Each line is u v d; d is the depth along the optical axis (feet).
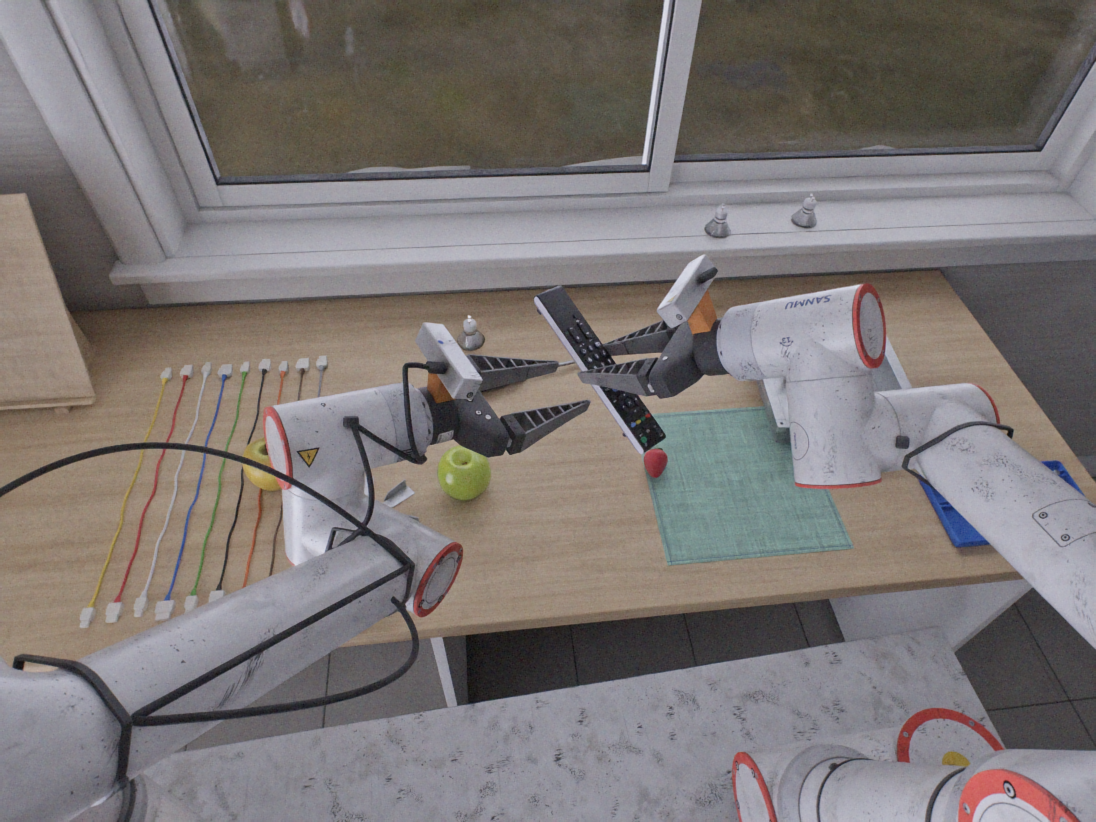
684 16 3.718
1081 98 4.501
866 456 2.131
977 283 4.988
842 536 3.424
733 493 3.563
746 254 4.347
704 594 3.202
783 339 2.203
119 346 4.067
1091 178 4.670
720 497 3.544
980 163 4.787
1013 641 6.091
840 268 4.667
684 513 3.475
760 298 4.563
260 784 2.830
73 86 3.252
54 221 3.793
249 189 4.170
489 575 3.222
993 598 4.195
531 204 4.446
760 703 3.111
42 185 3.633
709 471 3.646
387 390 2.277
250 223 4.283
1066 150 4.749
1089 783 1.107
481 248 4.210
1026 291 5.110
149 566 3.187
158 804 2.225
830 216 4.568
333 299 4.399
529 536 3.361
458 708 3.049
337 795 2.815
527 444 2.482
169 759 2.876
